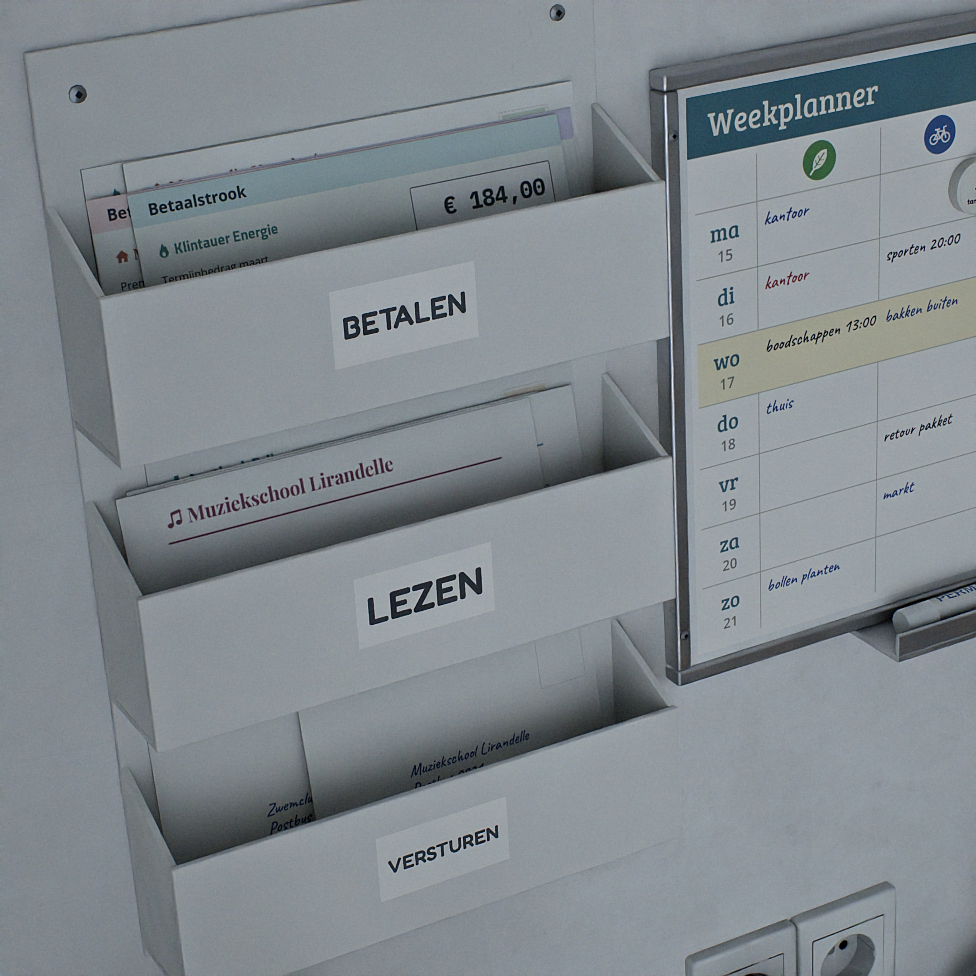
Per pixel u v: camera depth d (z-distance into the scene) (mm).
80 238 990
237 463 1059
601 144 1090
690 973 1305
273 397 993
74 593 1049
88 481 1029
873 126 1165
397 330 1011
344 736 1130
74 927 1106
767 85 1126
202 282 960
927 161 1189
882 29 1154
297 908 1087
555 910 1249
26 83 962
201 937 1066
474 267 1020
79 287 961
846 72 1146
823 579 1248
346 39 1019
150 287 951
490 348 1038
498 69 1060
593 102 1090
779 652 1246
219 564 1056
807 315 1184
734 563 1214
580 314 1055
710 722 1259
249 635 1026
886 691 1315
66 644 1055
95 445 995
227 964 1078
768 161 1141
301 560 1026
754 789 1291
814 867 1333
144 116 986
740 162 1133
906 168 1184
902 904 1379
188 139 999
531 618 1098
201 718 1028
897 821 1354
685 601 1203
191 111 995
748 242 1151
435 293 1014
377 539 1042
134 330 952
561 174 1080
